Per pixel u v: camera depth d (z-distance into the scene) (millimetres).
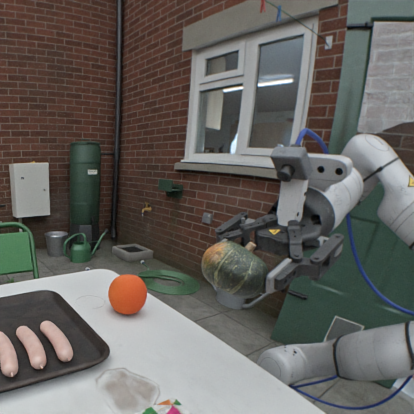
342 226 1148
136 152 2972
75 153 2867
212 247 271
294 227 257
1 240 1031
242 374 368
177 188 2544
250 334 1711
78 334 468
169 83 2247
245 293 251
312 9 1021
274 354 537
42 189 3026
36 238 3499
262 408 310
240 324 1827
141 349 432
